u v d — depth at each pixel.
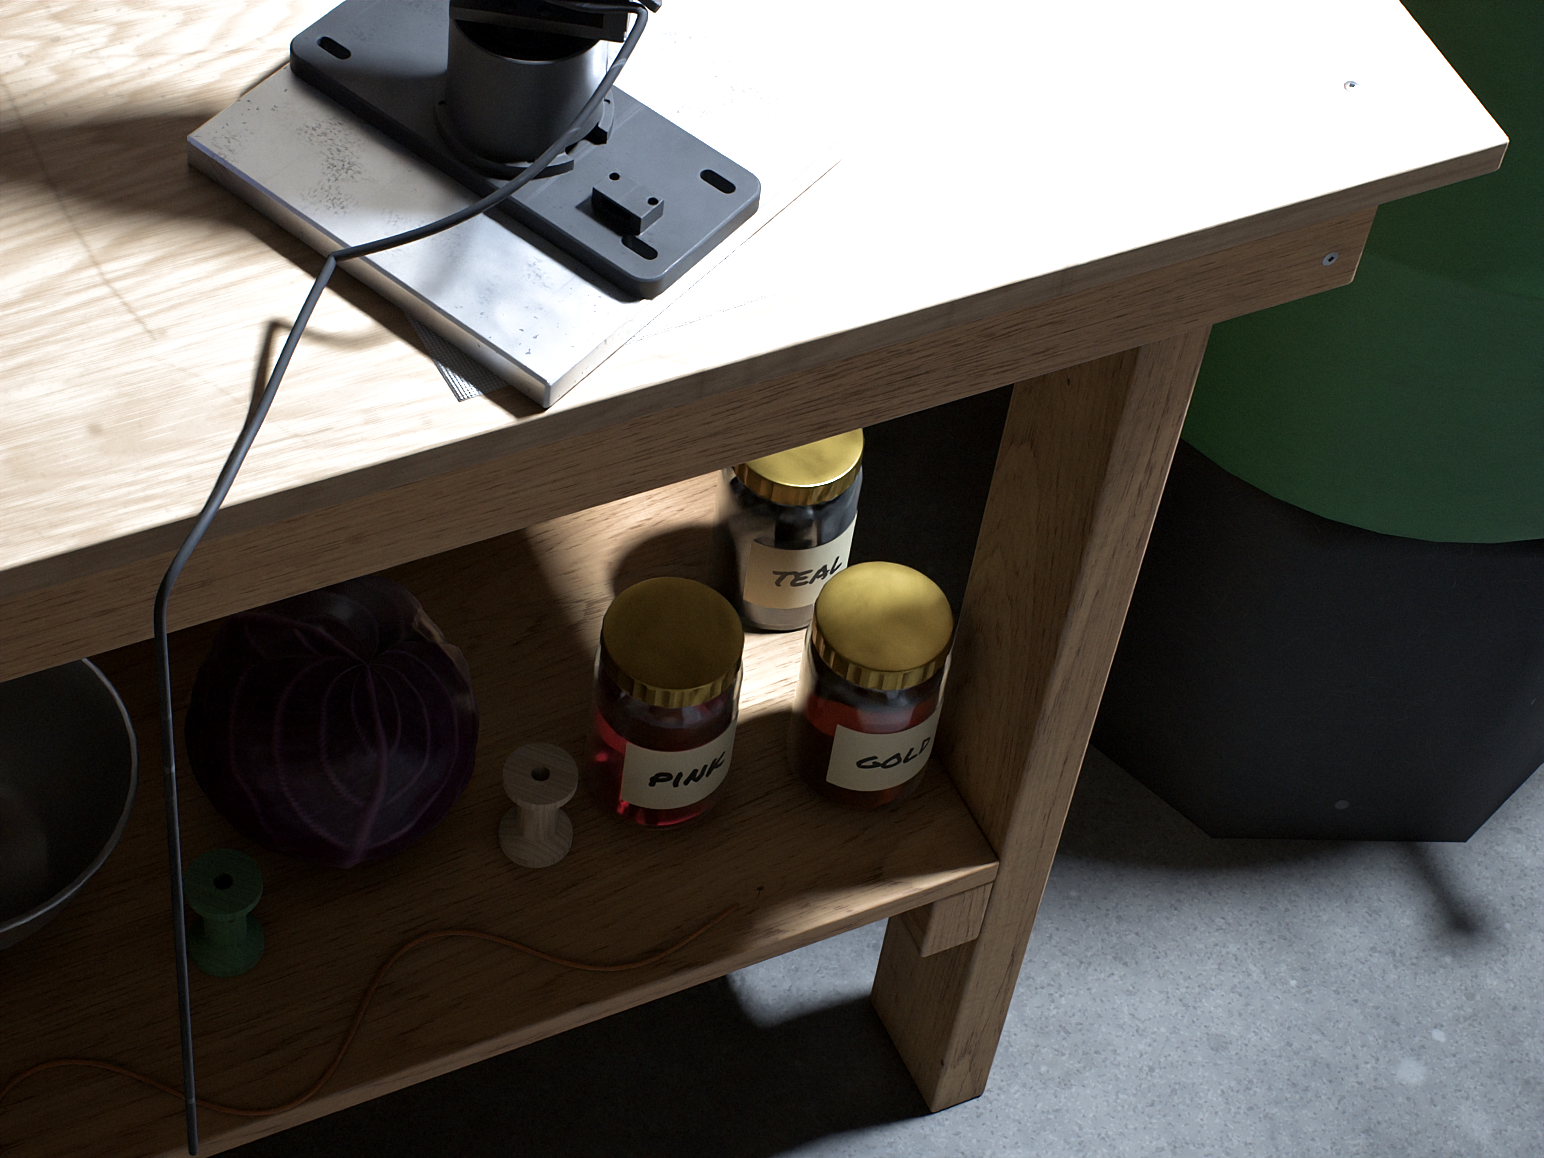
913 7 1.434
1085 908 2.200
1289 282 1.488
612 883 1.839
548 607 1.950
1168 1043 2.144
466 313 1.280
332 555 1.333
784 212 1.352
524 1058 2.088
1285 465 1.978
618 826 1.863
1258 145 1.405
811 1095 2.093
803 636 1.957
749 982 2.138
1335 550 2.048
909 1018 2.081
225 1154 2.026
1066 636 1.718
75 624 1.295
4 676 1.299
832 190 1.362
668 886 1.842
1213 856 2.236
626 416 1.297
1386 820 2.243
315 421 1.259
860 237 1.348
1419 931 2.217
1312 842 2.252
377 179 1.317
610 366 1.292
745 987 2.136
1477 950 2.213
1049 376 1.646
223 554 1.302
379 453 1.253
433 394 1.274
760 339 1.309
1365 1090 2.139
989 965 1.969
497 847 1.846
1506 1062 2.163
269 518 1.248
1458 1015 2.181
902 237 1.350
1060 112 1.404
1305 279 1.492
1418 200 1.764
